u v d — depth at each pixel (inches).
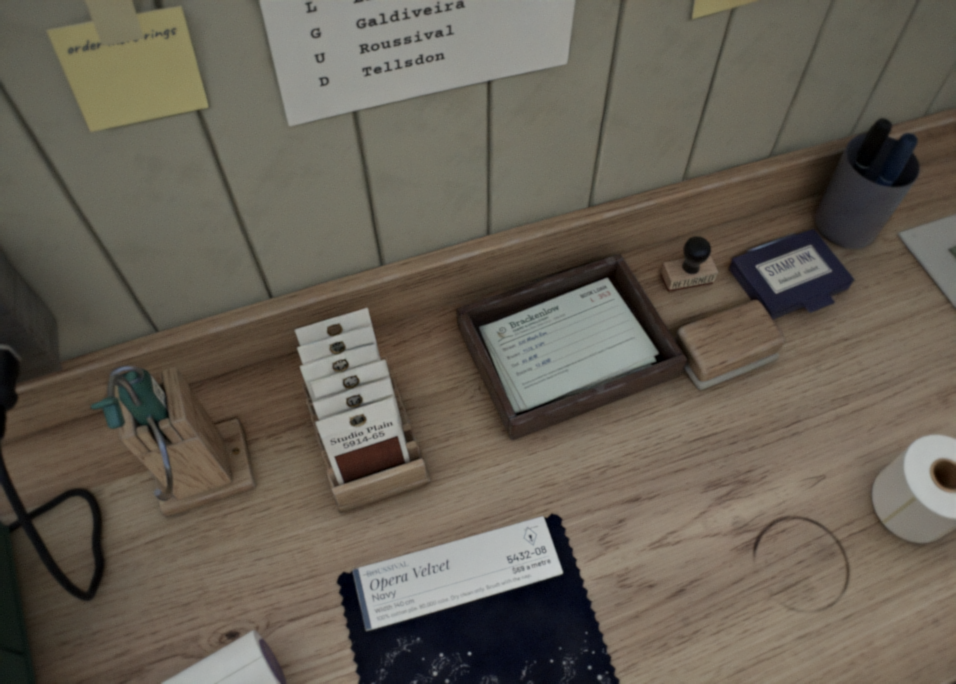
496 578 24.08
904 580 24.16
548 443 26.65
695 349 27.17
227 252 24.25
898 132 31.20
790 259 30.18
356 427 23.22
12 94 17.32
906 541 24.85
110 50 17.17
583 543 24.81
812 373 28.22
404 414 25.63
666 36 23.43
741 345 27.25
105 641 22.89
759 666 22.79
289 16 18.19
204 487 24.66
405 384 27.80
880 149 28.17
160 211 21.88
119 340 25.69
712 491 25.77
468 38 20.65
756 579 24.20
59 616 23.24
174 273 24.12
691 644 23.14
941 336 29.15
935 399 27.69
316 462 26.17
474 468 26.14
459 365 28.23
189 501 24.79
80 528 24.76
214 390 27.56
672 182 29.85
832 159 30.83
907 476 23.42
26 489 25.43
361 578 24.02
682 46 24.02
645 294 28.55
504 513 25.32
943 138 32.67
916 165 28.73
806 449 26.60
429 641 23.07
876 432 26.96
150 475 25.80
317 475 25.92
